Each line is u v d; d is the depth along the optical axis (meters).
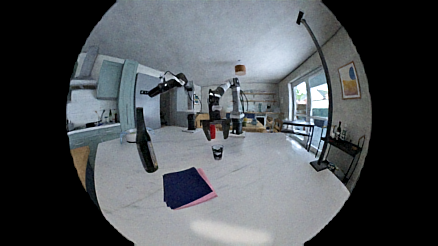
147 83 1.199
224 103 4.275
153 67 1.685
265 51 1.311
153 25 0.502
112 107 0.803
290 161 0.230
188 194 0.138
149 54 1.114
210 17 0.626
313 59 0.804
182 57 1.591
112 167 0.110
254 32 0.856
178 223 0.060
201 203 0.122
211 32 0.933
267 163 0.260
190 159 0.316
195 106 4.171
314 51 0.658
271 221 0.055
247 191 0.153
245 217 0.081
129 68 0.795
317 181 0.084
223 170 0.253
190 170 0.234
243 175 0.219
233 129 0.644
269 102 3.549
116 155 0.182
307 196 0.066
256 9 0.421
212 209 0.107
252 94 3.787
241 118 0.620
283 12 0.310
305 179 0.118
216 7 0.462
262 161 0.280
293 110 2.303
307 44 0.619
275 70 2.097
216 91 0.428
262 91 3.494
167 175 0.191
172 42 1.014
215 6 0.446
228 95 4.172
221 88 0.461
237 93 0.606
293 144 0.360
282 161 0.246
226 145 0.470
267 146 0.405
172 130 0.787
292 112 2.357
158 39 0.821
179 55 1.485
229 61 1.948
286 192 0.111
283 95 2.848
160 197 0.110
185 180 0.185
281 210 0.070
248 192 0.149
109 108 0.736
